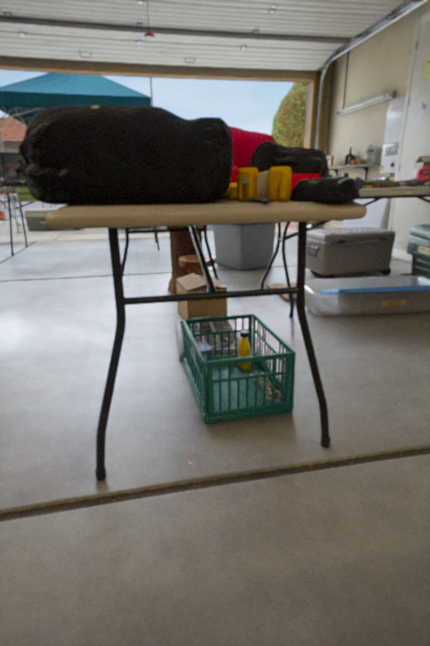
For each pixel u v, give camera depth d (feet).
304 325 3.763
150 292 10.184
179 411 4.869
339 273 11.176
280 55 16.936
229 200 3.669
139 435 4.421
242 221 3.020
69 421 4.705
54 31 14.471
